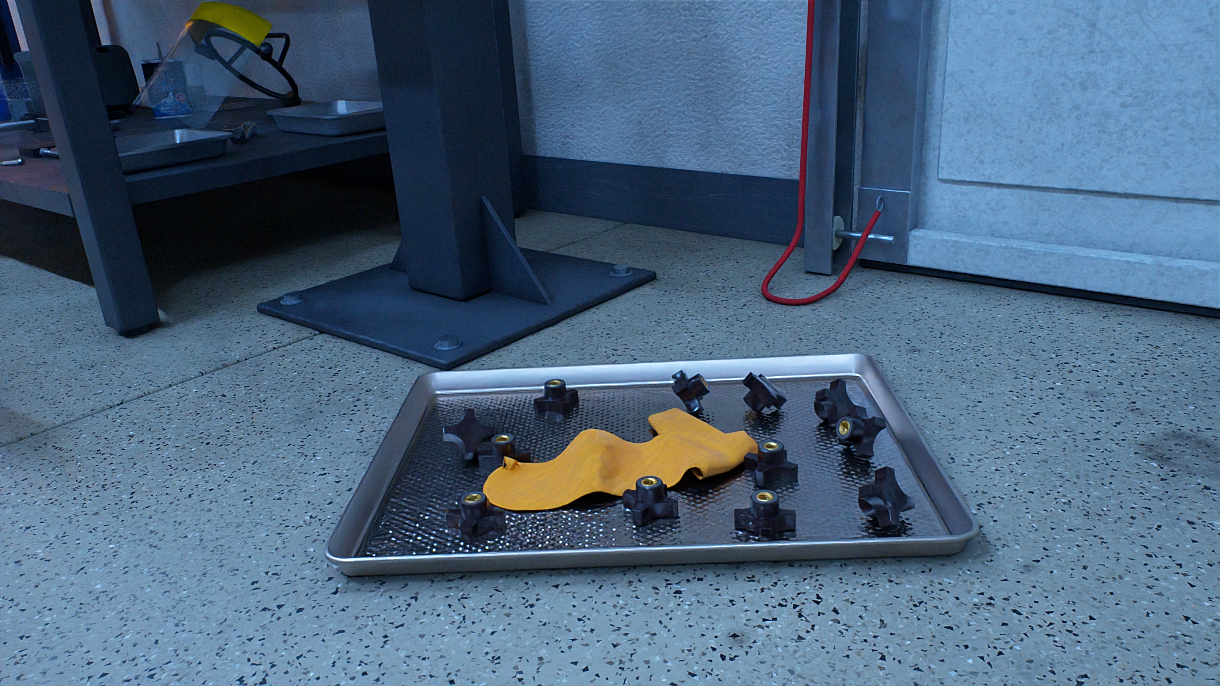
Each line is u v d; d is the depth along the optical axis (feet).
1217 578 1.995
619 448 2.567
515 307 3.807
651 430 2.782
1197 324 3.318
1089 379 2.946
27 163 4.502
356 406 3.076
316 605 2.083
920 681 1.756
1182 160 3.319
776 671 1.802
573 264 4.340
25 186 3.966
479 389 3.115
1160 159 3.361
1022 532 2.189
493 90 3.811
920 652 1.829
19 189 4.021
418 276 4.032
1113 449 2.527
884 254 4.036
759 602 2.000
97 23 8.450
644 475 2.513
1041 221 3.705
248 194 6.568
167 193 4.005
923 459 2.438
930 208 3.974
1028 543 2.147
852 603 1.980
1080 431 2.631
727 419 2.821
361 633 1.982
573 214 5.424
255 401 3.164
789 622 1.934
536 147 5.457
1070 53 3.437
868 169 3.978
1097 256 3.512
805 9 4.141
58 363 3.617
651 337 3.509
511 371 3.107
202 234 5.505
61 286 4.628
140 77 8.263
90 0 8.102
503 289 3.958
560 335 3.586
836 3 3.663
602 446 2.517
